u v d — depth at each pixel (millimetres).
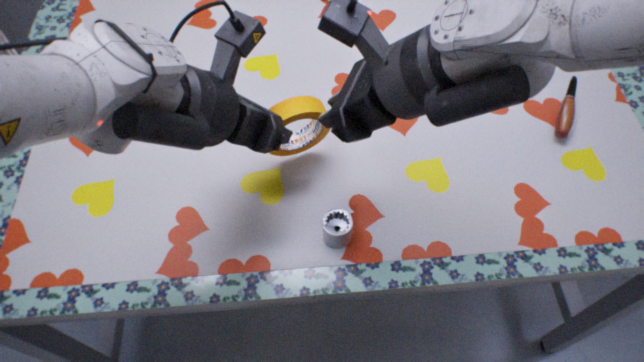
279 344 1335
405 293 727
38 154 783
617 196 756
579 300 1186
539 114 845
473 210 739
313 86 872
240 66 897
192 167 774
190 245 700
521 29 353
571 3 343
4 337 746
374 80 506
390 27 962
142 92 433
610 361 1320
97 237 705
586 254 703
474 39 382
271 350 1326
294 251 698
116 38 381
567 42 347
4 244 696
